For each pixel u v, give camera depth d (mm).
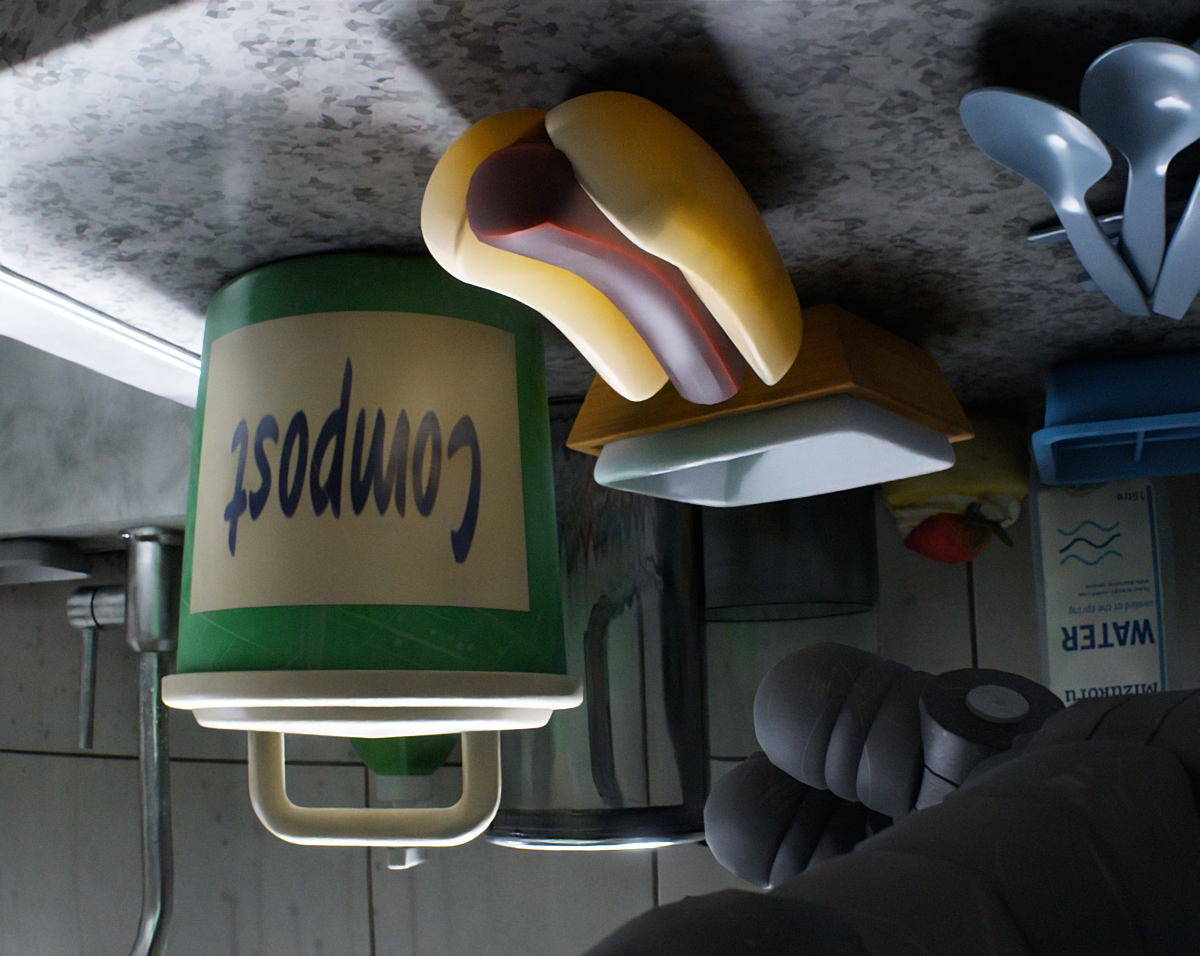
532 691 364
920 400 446
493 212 241
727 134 307
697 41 261
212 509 367
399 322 368
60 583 950
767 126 302
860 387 408
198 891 866
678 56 268
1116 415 487
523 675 361
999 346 485
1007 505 594
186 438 781
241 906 853
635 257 288
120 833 896
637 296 311
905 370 449
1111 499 623
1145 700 74
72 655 935
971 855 60
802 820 127
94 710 920
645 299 314
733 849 129
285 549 351
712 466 524
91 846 903
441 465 363
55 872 911
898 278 410
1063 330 465
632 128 251
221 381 376
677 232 259
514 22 251
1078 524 629
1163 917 59
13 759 941
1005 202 347
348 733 381
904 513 602
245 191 326
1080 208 304
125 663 917
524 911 789
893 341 455
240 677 341
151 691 812
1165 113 271
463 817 392
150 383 489
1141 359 491
